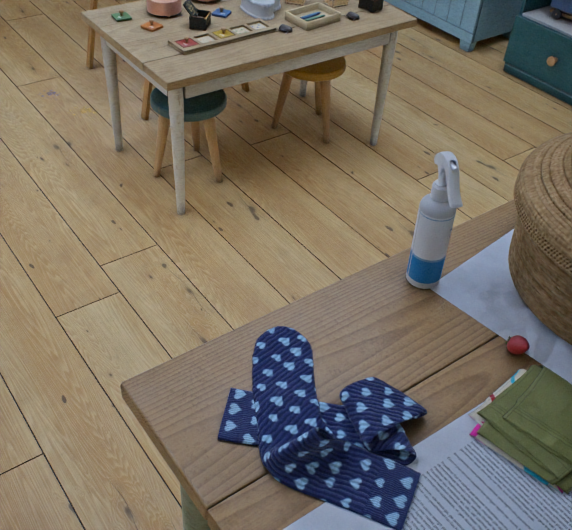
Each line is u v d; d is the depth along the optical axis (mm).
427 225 855
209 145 2347
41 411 1676
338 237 2244
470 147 2712
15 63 3020
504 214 1056
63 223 2217
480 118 2890
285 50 2102
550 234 791
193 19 2157
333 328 856
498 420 747
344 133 2735
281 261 2140
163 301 1980
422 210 852
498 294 919
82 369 1780
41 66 3013
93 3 2858
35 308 1931
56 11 3462
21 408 1680
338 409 759
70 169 2443
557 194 817
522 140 2775
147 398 761
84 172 2434
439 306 896
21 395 1708
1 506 1489
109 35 2111
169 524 1480
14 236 2156
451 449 733
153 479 1557
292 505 675
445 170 811
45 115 2707
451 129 2808
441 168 816
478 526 669
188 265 2101
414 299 903
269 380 782
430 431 749
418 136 2752
